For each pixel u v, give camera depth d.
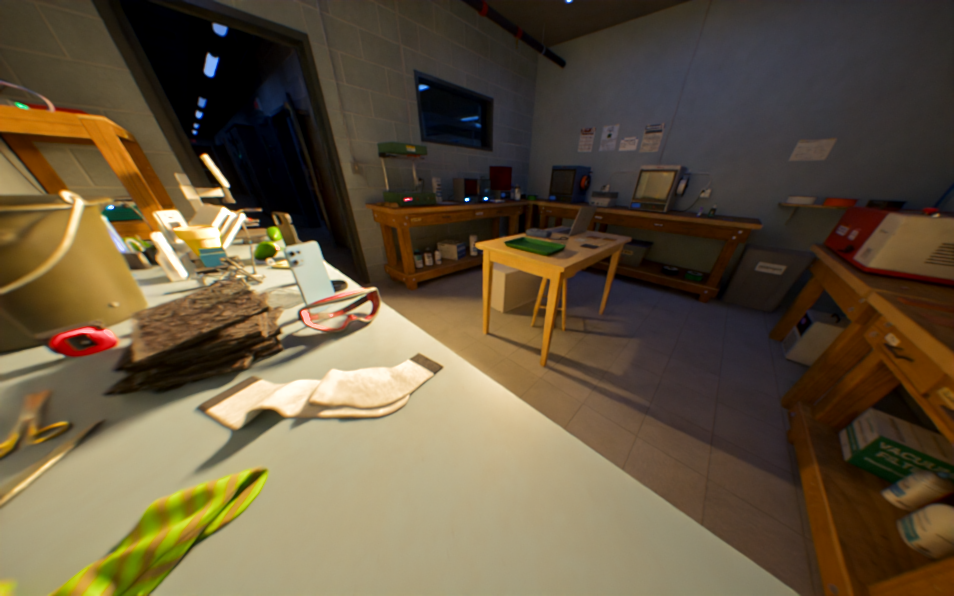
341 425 0.328
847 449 1.007
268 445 0.301
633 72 2.912
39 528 0.225
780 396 1.547
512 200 3.610
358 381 0.387
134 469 0.272
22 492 0.249
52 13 1.221
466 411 0.355
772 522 0.960
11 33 1.173
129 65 1.403
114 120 1.431
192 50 3.938
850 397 1.063
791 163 2.384
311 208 5.403
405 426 0.330
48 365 0.404
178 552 0.206
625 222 2.961
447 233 3.466
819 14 2.026
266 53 3.613
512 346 1.906
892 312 0.885
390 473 0.278
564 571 0.213
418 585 0.203
